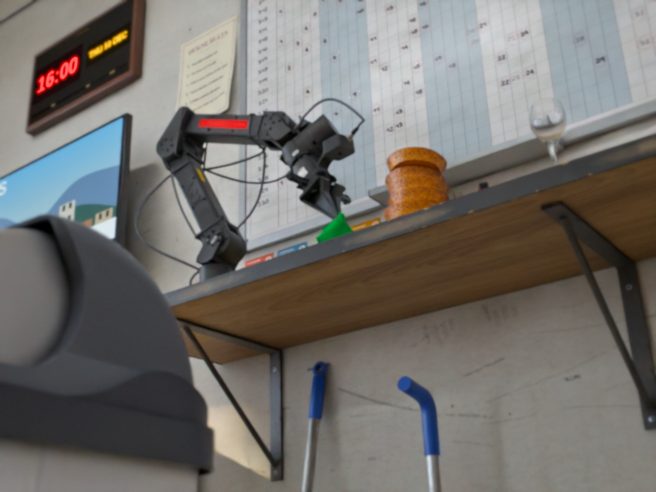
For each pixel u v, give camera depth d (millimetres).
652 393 1304
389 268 1376
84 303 484
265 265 1396
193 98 2245
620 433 1324
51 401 429
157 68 2395
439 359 1562
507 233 1258
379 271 1387
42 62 2744
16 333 455
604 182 1110
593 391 1369
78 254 488
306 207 1858
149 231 2201
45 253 485
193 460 507
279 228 1890
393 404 1594
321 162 1565
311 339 1738
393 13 1867
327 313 1583
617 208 1188
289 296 1487
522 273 1419
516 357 1469
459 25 1742
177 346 541
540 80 1583
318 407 1660
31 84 2748
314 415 1651
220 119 1713
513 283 1463
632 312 1360
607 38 1522
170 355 533
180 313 1553
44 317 473
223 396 1869
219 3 2304
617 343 1255
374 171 1768
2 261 458
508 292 1506
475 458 1461
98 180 2174
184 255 2088
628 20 1507
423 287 1467
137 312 517
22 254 471
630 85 1468
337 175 1829
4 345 447
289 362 1781
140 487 482
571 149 1520
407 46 1813
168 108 2307
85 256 492
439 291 1489
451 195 1651
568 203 1167
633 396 1329
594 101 1502
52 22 2855
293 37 2050
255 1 2182
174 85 2321
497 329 1507
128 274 518
